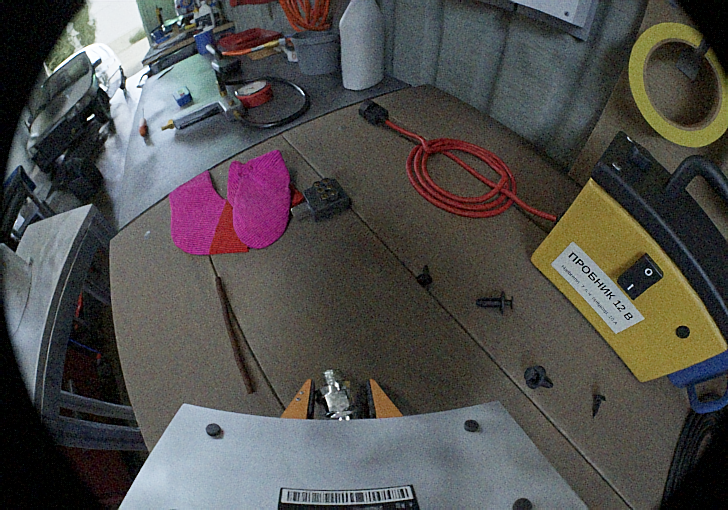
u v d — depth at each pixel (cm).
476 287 20.5
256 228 22.4
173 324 17.7
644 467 9.9
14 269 14.0
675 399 12.7
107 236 31.1
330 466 6.6
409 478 6.2
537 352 17.4
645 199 10.3
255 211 23.3
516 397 15.6
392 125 30.3
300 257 21.7
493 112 35.3
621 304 14.2
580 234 15.4
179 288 19.6
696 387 12.5
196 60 69.2
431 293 20.4
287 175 25.4
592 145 23.9
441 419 9.1
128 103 280.0
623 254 12.9
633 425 12.6
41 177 195.2
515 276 21.0
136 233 22.8
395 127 30.1
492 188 27.0
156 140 37.3
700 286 8.0
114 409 42.5
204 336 17.5
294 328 18.4
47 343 14.7
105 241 30.1
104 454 41.8
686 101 11.3
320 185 23.3
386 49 44.8
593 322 17.3
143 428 12.3
